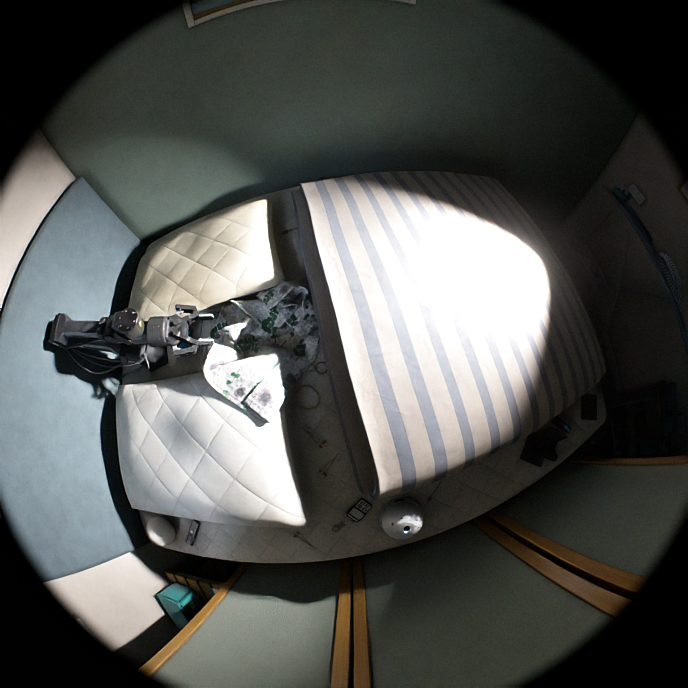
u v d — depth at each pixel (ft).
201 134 1.492
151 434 1.330
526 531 1.004
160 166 1.599
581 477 1.168
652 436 1.518
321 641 0.665
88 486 0.905
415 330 1.617
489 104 1.441
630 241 1.854
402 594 1.065
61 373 0.968
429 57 0.927
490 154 2.358
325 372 1.838
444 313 1.654
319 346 1.913
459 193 2.146
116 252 1.859
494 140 2.064
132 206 1.865
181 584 1.257
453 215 2.004
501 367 1.512
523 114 1.404
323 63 1.054
